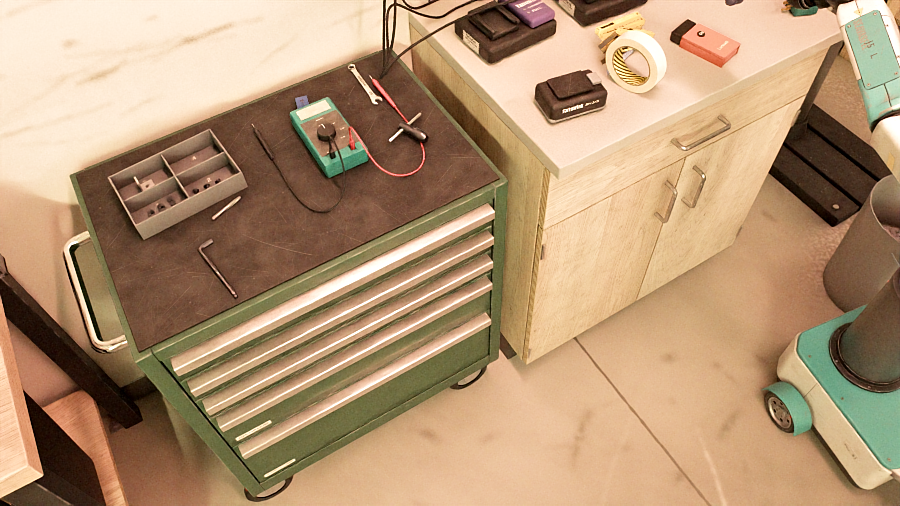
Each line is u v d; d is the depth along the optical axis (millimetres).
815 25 1421
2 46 1101
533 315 1649
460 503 1745
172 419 1898
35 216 1354
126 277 1141
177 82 1318
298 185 1251
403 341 1470
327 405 1456
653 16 1450
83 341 1667
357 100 1381
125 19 1180
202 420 1266
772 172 2346
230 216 1213
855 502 1715
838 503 1715
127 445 1856
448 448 1831
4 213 1313
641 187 1477
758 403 1880
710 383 1919
